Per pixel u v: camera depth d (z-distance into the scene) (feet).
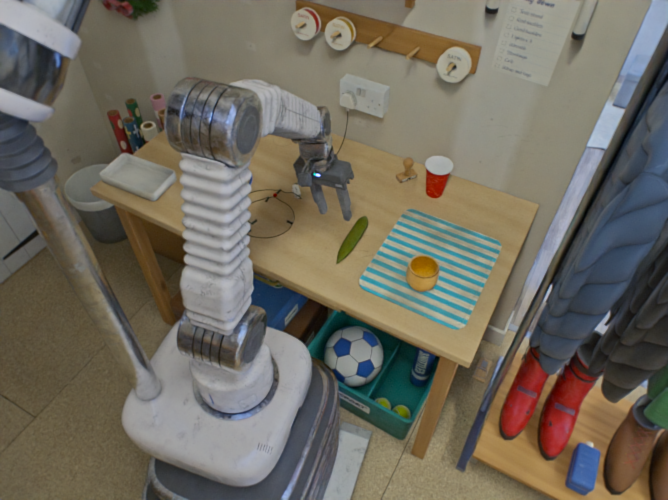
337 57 5.223
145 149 5.707
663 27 10.282
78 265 2.504
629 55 10.892
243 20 5.491
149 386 3.444
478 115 4.886
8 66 1.674
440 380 4.684
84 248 2.489
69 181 7.694
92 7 6.504
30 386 6.593
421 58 4.716
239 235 2.710
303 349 3.843
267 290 6.333
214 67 6.157
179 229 4.959
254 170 5.495
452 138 5.194
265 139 5.828
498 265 4.690
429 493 5.797
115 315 2.867
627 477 5.320
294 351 3.806
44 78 1.784
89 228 7.907
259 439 3.393
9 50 1.662
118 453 6.064
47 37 1.726
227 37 5.753
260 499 3.635
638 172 2.843
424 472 5.939
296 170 4.036
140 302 7.411
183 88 2.316
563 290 3.381
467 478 5.900
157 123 7.456
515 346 5.209
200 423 3.452
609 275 3.126
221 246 2.620
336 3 4.836
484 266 4.662
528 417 5.703
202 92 2.296
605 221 2.901
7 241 7.422
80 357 6.854
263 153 5.673
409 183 5.376
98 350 6.920
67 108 7.466
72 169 7.932
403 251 4.770
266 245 4.831
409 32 4.607
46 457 6.035
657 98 2.931
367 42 4.876
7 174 2.040
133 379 3.325
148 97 7.157
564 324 3.650
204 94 2.290
